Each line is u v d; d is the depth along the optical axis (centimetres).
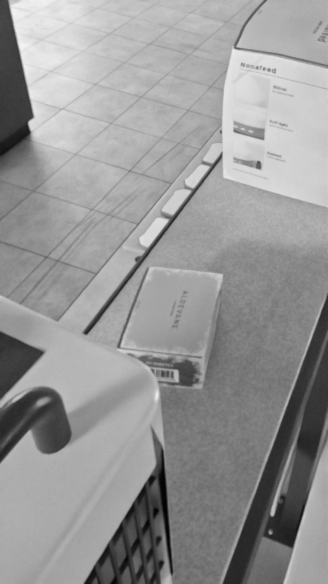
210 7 481.3
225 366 48.5
